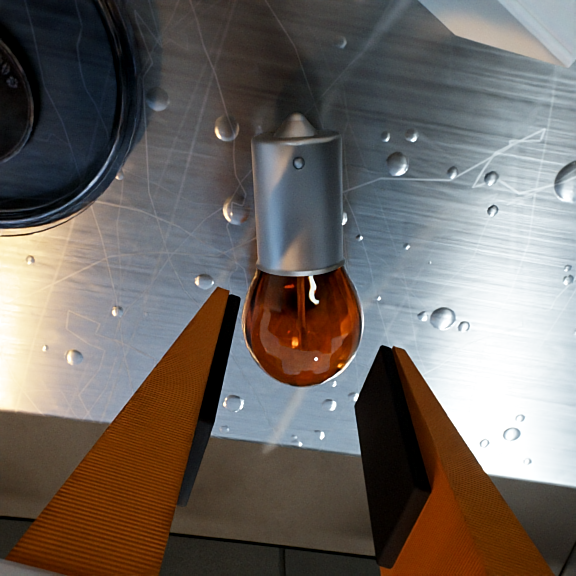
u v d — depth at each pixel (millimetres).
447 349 132
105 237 119
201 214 117
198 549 1428
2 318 125
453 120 111
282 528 1460
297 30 104
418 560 66
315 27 104
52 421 1307
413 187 116
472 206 118
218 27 103
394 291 125
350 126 111
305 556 1470
